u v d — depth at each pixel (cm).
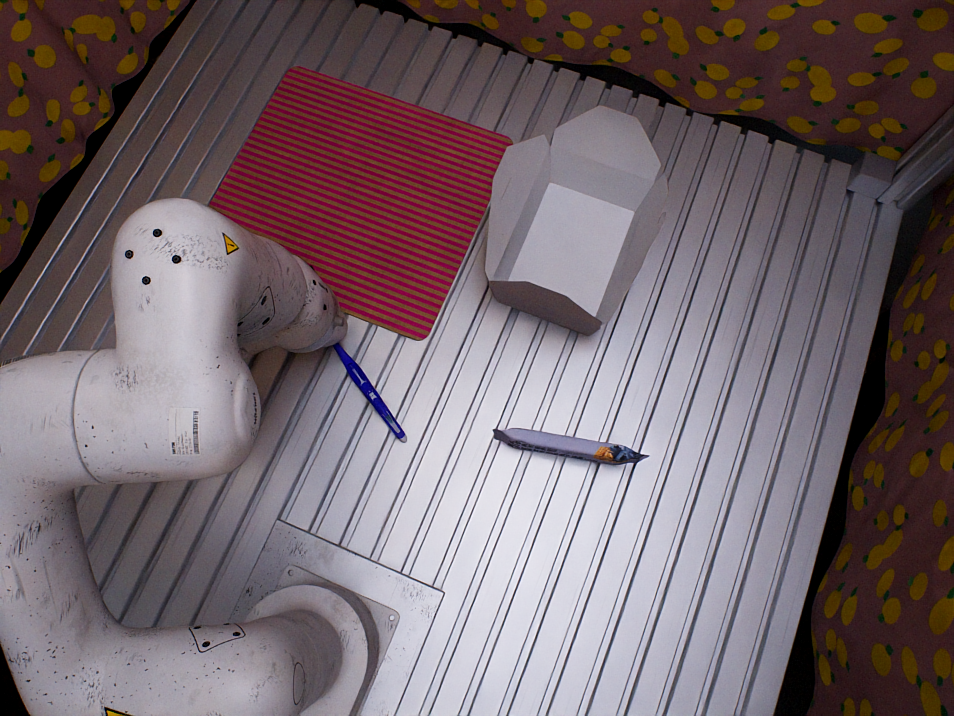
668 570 74.5
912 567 58.4
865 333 80.7
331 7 95.9
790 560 73.5
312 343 67.7
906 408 72.1
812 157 87.7
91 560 74.6
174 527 75.5
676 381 79.4
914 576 57.3
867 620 61.2
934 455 61.1
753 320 81.4
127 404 37.6
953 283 69.6
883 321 144.5
